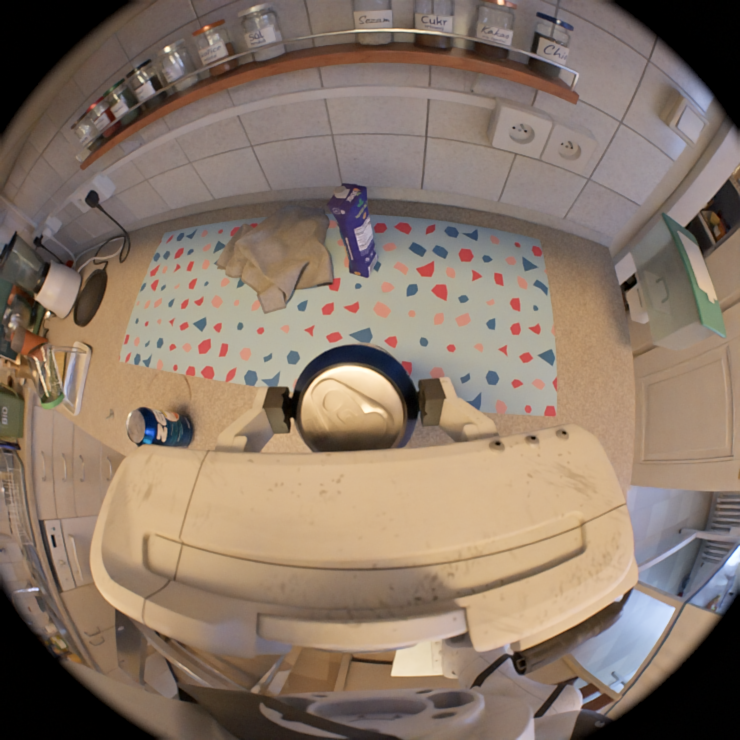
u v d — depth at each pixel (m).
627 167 0.253
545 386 0.399
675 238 0.183
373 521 0.073
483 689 0.195
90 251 0.597
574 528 0.064
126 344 0.472
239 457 0.091
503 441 0.094
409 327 0.436
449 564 0.063
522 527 0.067
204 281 0.488
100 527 0.051
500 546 0.065
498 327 0.428
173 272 0.504
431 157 0.396
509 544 0.065
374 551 0.066
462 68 0.174
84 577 0.533
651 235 0.349
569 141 0.254
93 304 0.503
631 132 0.182
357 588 0.059
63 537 0.517
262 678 0.723
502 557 0.062
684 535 0.828
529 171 0.368
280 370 0.432
